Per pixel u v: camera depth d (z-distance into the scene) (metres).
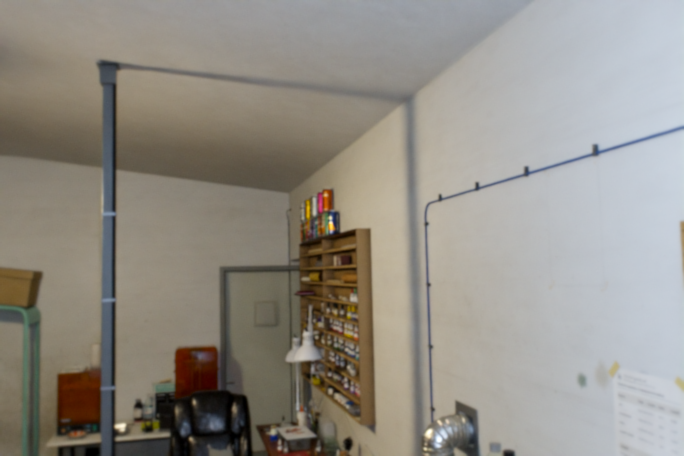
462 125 2.132
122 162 4.888
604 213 1.415
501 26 1.866
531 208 1.711
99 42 2.334
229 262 5.450
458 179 2.164
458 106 2.162
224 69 2.495
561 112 1.574
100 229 5.207
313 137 3.466
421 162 2.499
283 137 3.536
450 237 2.231
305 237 4.514
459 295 2.160
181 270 5.344
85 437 4.551
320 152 3.826
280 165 4.366
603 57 1.416
